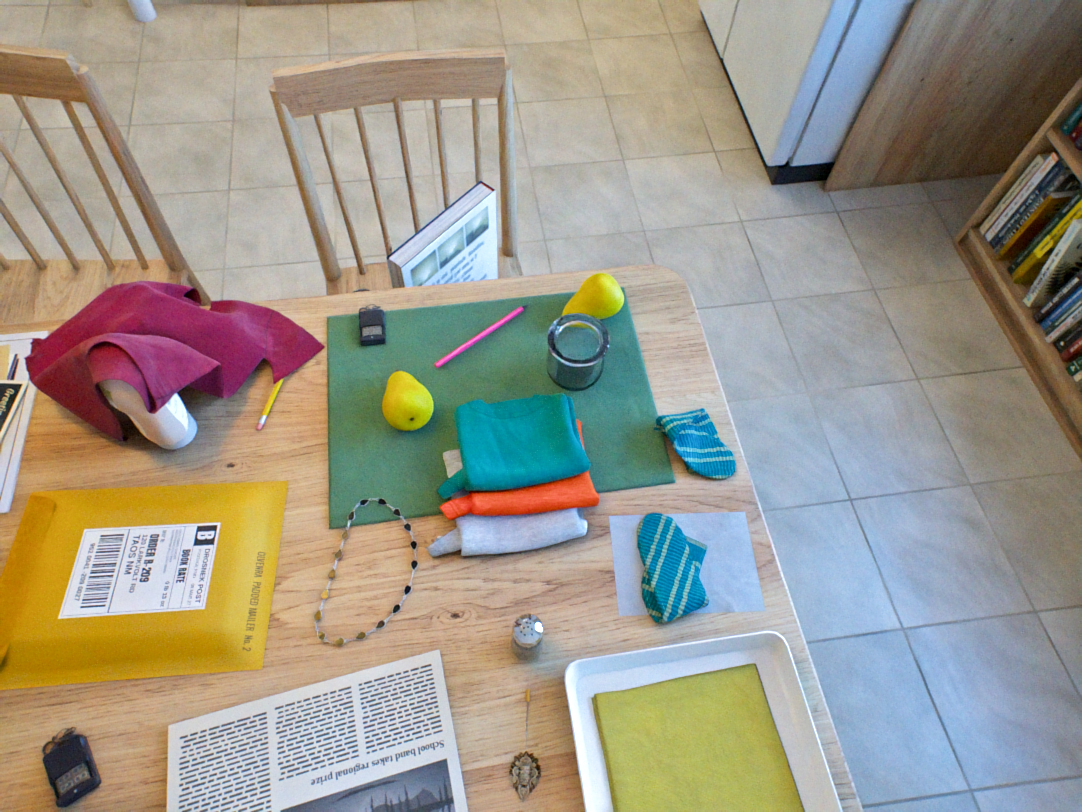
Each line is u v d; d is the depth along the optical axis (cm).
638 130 243.9
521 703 83.1
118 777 78.6
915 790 149.1
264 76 249.7
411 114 243.6
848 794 80.1
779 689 84.7
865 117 209.0
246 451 97.5
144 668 83.5
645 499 96.1
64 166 225.1
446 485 92.7
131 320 95.5
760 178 234.6
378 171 229.9
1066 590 170.8
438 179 229.2
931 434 189.8
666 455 99.1
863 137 215.4
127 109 238.6
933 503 180.2
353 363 104.6
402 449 98.2
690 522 94.7
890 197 232.1
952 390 196.8
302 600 88.0
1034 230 200.0
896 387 196.6
